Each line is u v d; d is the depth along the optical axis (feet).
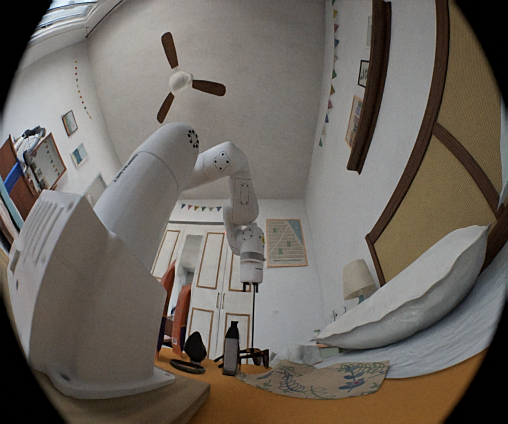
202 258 6.614
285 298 5.366
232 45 4.095
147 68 4.203
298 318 4.823
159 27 3.168
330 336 1.128
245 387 0.472
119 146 6.456
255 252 1.453
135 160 0.401
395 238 1.813
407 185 1.523
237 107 5.689
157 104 5.343
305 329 4.526
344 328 1.003
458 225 0.579
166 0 2.439
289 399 0.318
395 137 1.818
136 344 0.177
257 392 0.411
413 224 1.414
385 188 2.246
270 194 8.603
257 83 5.050
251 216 1.507
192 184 1.282
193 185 1.300
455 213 0.638
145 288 0.245
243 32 3.776
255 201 1.545
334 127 4.330
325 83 4.464
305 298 5.287
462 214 0.522
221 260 6.582
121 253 0.185
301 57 4.261
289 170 7.551
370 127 2.488
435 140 0.884
